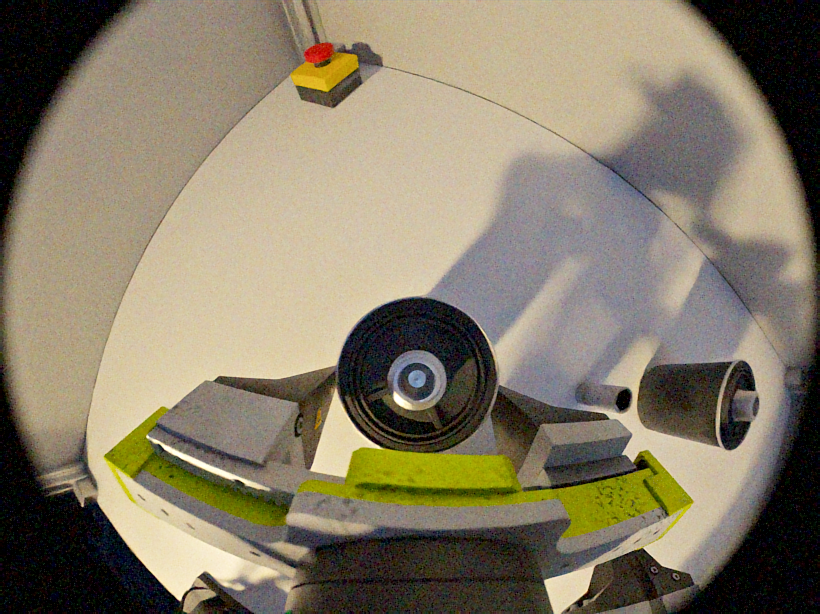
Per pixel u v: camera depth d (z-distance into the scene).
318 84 0.272
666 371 0.192
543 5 0.142
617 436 0.071
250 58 0.258
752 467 0.172
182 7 0.123
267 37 0.251
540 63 0.211
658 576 0.064
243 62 0.254
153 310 0.270
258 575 0.199
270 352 0.253
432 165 0.285
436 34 0.239
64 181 0.126
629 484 0.059
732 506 0.164
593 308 0.248
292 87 0.332
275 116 0.319
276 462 0.056
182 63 0.179
